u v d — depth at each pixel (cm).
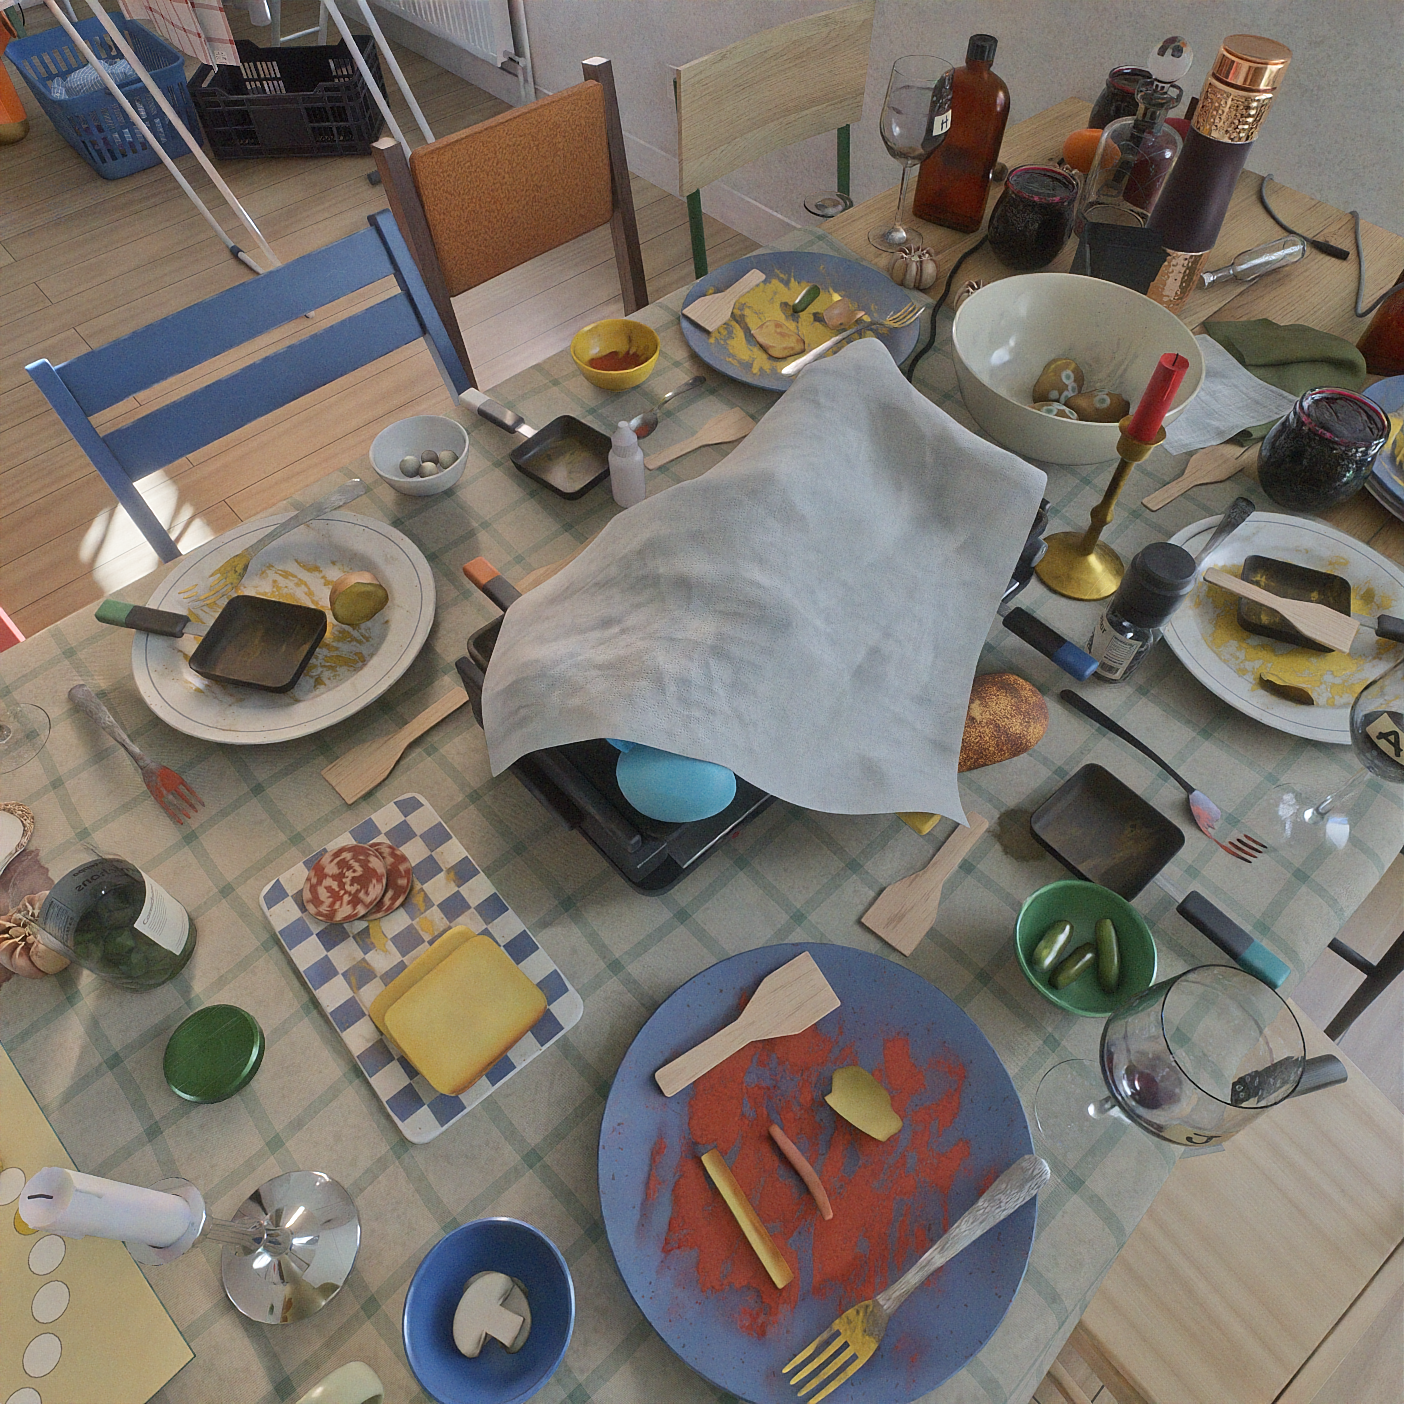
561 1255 51.6
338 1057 61.8
